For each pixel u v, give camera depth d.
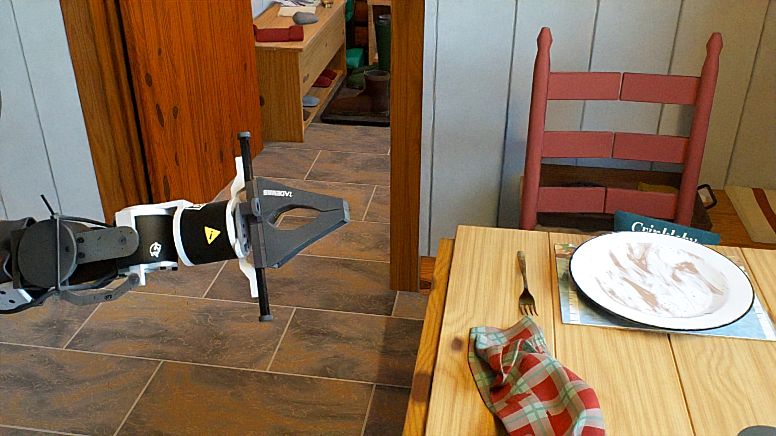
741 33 1.898
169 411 1.957
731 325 1.049
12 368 2.103
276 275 2.513
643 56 1.963
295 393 2.017
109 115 2.297
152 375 2.081
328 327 2.268
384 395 2.011
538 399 0.867
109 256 0.688
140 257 0.690
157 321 2.292
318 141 3.488
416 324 2.282
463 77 2.066
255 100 3.241
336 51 4.024
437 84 2.087
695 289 1.120
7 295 0.725
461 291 1.128
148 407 1.970
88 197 2.458
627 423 0.891
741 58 1.927
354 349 2.178
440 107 2.118
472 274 1.168
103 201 2.450
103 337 2.224
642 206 1.690
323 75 4.121
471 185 2.220
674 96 1.584
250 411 1.958
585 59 1.990
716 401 0.924
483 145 2.153
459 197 2.246
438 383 0.951
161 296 2.406
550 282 1.152
